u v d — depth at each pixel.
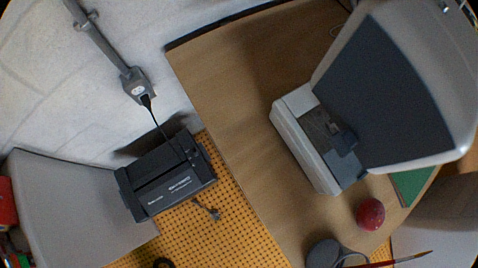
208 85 0.400
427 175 0.352
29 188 0.332
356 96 0.143
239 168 0.361
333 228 0.336
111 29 0.311
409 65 0.086
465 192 0.593
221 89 0.399
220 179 1.072
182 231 0.997
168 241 0.980
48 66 0.268
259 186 0.354
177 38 0.444
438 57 0.075
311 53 0.427
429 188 1.014
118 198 0.798
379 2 0.087
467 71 0.076
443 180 0.966
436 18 0.094
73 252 0.378
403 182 0.348
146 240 0.810
